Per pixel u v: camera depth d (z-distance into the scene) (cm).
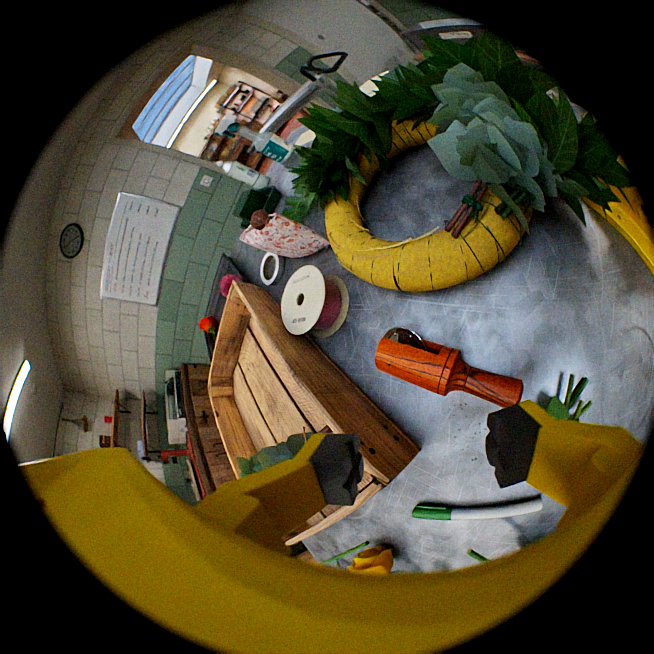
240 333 44.8
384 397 20.3
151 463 115.0
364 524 18.5
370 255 17.8
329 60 81.3
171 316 155.0
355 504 12.3
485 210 10.2
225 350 44.4
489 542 8.0
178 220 120.3
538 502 6.1
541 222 9.7
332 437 5.7
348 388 21.2
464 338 15.3
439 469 14.6
